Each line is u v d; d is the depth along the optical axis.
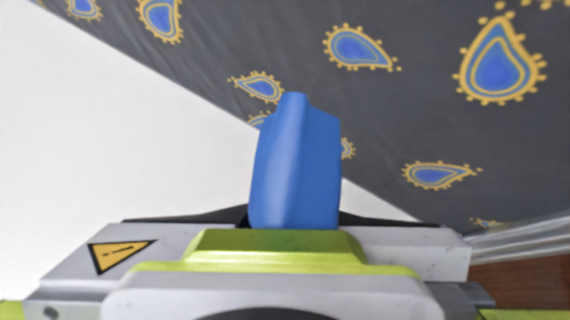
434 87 0.262
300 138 0.075
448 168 0.334
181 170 0.377
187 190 0.370
